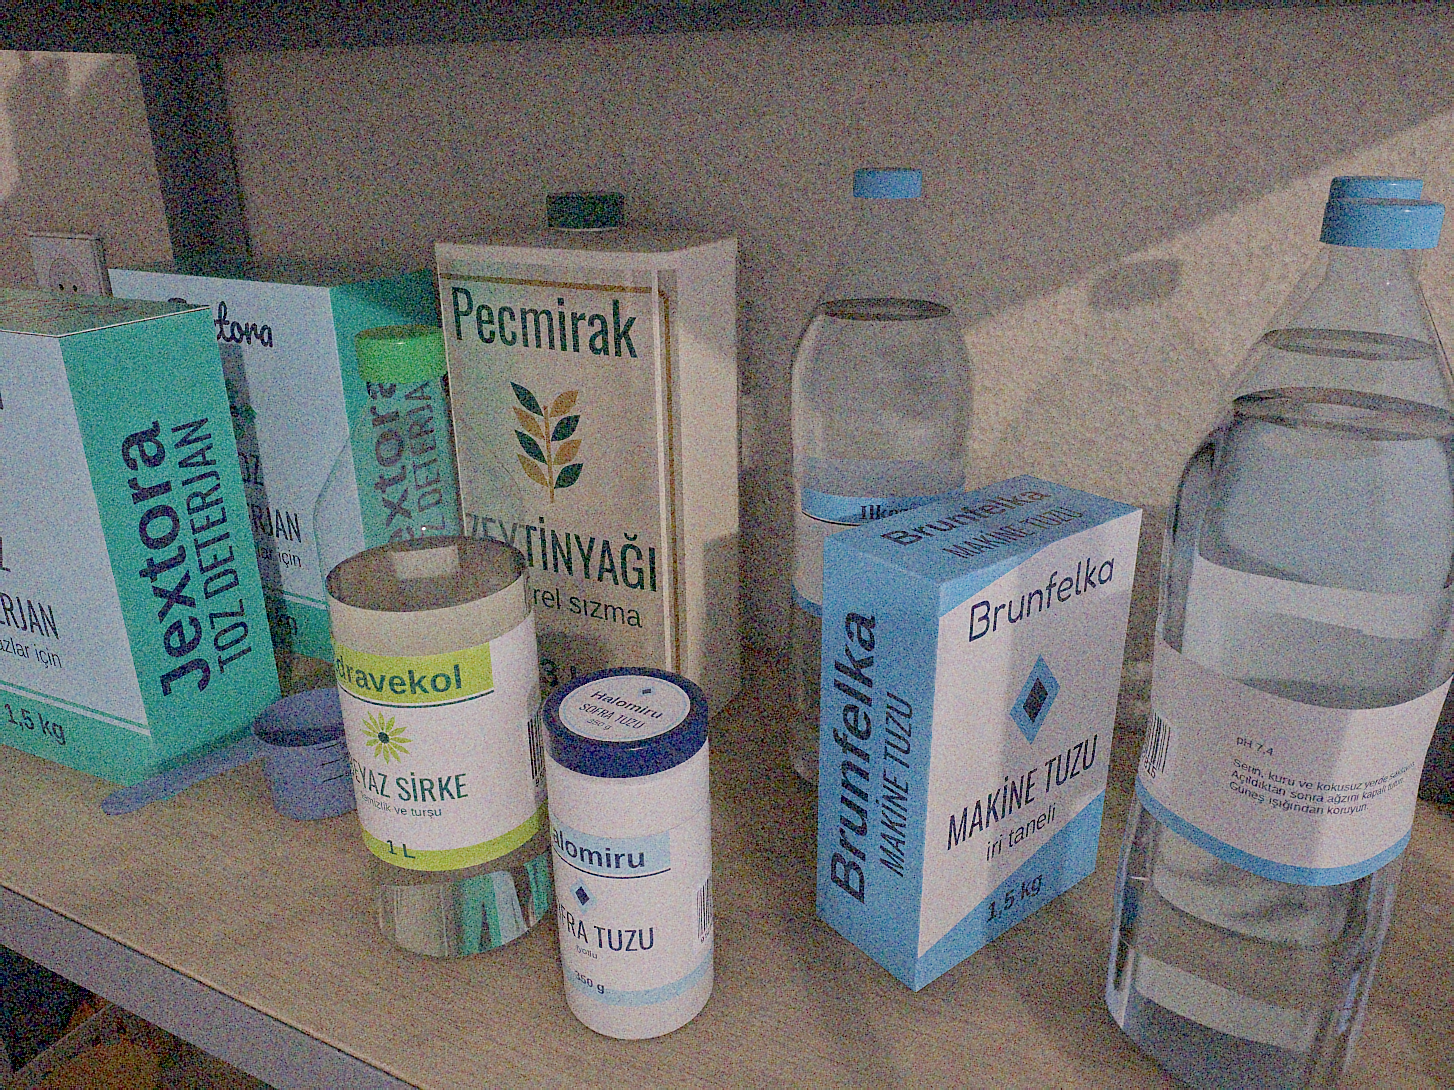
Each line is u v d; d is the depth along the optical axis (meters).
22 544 0.572
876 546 0.427
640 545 0.596
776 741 0.645
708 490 0.615
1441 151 0.498
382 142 0.768
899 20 0.578
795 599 0.579
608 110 0.681
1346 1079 0.418
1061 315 0.598
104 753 0.606
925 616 0.403
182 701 0.595
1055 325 0.601
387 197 0.782
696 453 0.596
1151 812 0.403
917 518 0.455
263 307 0.659
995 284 0.608
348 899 0.519
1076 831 0.508
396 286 0.673
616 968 0.424
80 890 0.527
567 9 0.662
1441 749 0.576
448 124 0.738
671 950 0.426
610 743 0.391
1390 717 0.344
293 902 0.518
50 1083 0.773
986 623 0.416
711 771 0.617
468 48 0.712
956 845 0.447
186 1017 0.486
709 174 0.664
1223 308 0.560
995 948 0.485
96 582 0.555
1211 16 0.521
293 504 0.705
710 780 0.608
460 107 0.730
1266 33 0.513
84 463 0.527
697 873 0.424
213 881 0.532
